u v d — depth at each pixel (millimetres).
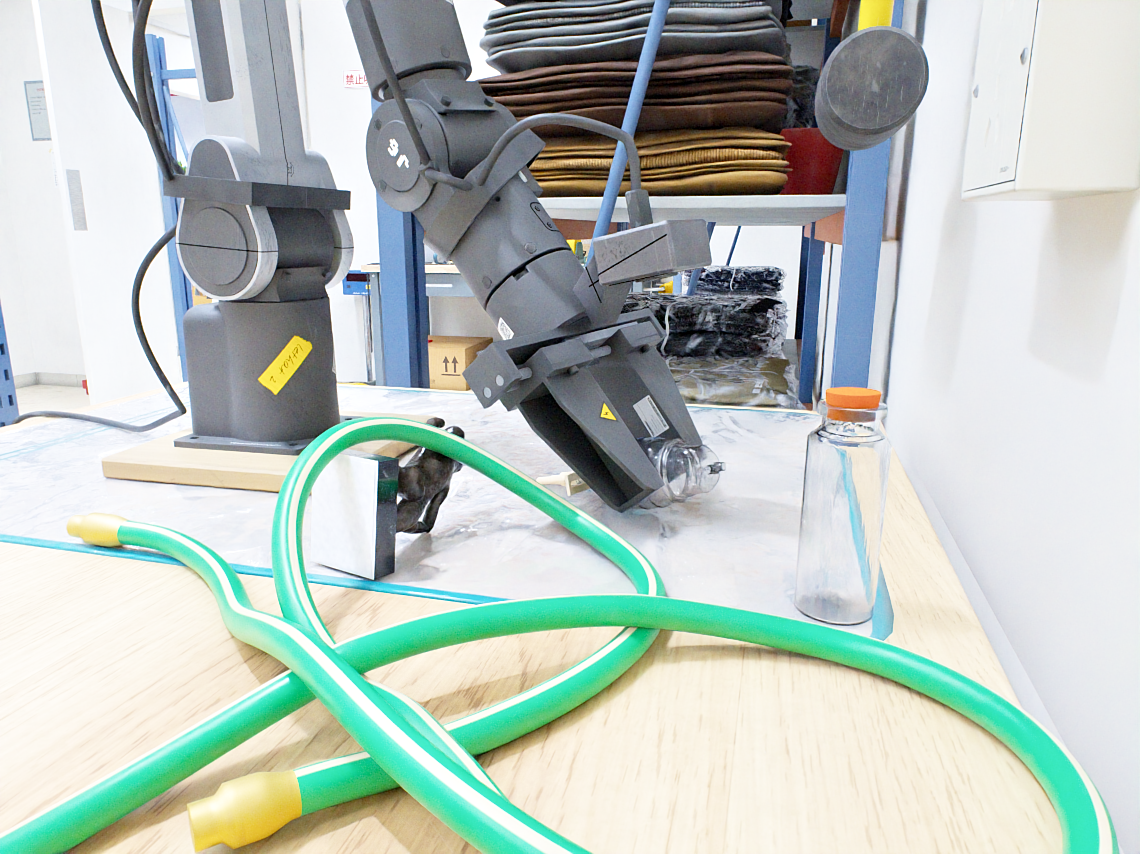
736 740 231
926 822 199
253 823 185
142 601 318
